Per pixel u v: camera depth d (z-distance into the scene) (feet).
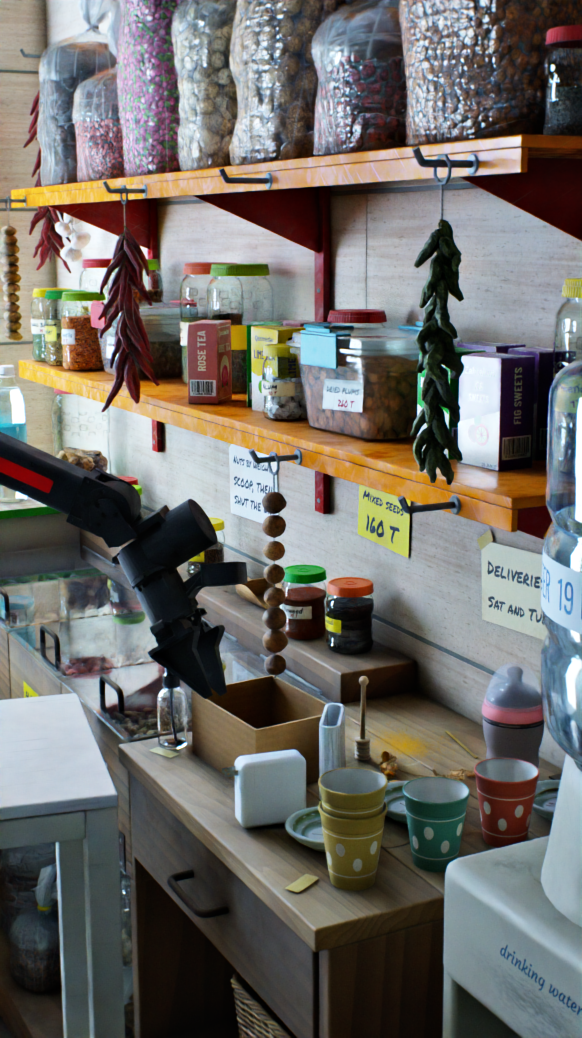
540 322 5.557
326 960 4.444
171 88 7.187
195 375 6.933
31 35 10.791
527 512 5.039
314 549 7.531
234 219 8.053
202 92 6.642
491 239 5.804
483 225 5.846
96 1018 5.385
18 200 8.920
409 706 6.449
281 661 5.872
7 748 5.704
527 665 5.856
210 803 5.366
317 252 7.068
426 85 4.810
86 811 5.215
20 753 5.648
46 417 11.378
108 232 9.994
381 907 4.530
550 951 3.696
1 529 9.667
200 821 5.205
